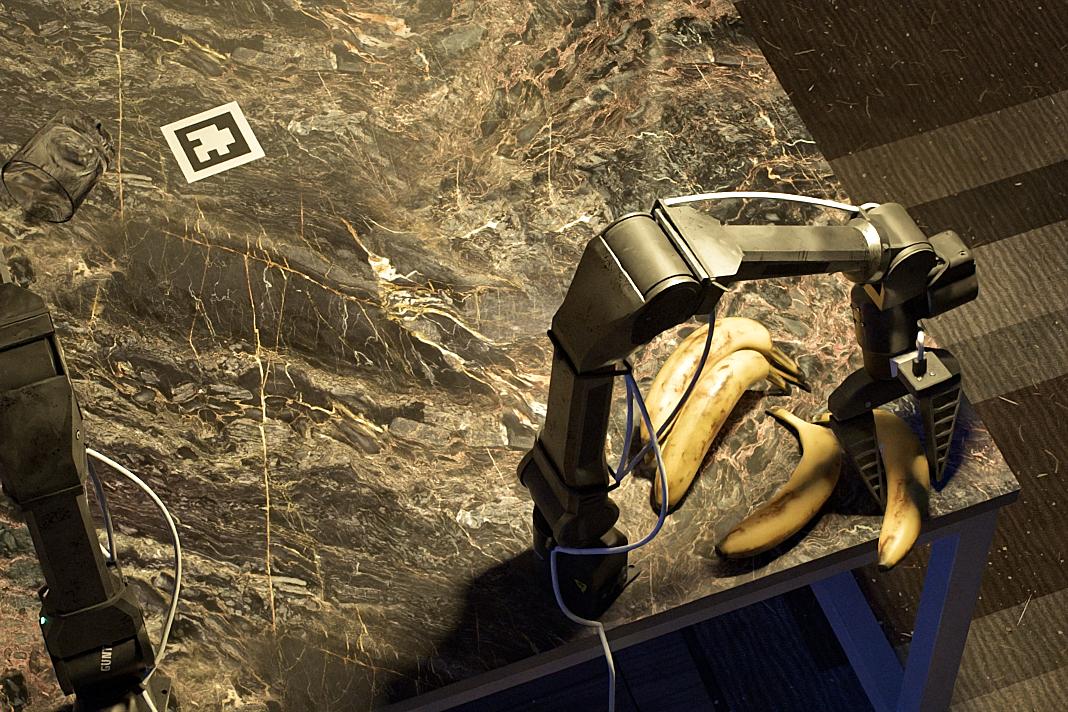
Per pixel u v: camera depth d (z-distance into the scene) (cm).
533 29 269.7
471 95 264.1
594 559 220.4
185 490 235.1
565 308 201.2
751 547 226.7
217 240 252.9
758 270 202.9
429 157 259.1
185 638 225.6
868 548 232.1
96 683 210.6
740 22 269.9
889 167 355.1
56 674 208.0
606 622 226.1
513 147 259.8
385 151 259.7
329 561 230.3
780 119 261.6
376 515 233.2
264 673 223.4
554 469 213.9
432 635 225.5
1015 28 370.7
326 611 227.1
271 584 228.9
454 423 239.2
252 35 269.7
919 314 220.9
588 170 257.8
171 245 252.6
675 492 231.0
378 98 264.1
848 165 355.4
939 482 234.5
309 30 270.0
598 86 264.7
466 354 244.1
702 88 264.3
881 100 362.7
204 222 254.3
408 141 260.4
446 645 224.9
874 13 372.9
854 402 223.2
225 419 239.8
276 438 238.5
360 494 234.6
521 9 271.5
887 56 367.7
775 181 256.6
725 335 235.9
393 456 237.1
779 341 244.5
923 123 360.0
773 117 261.8
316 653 224.6
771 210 254.3
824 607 290.9
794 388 241.1
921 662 262.5
